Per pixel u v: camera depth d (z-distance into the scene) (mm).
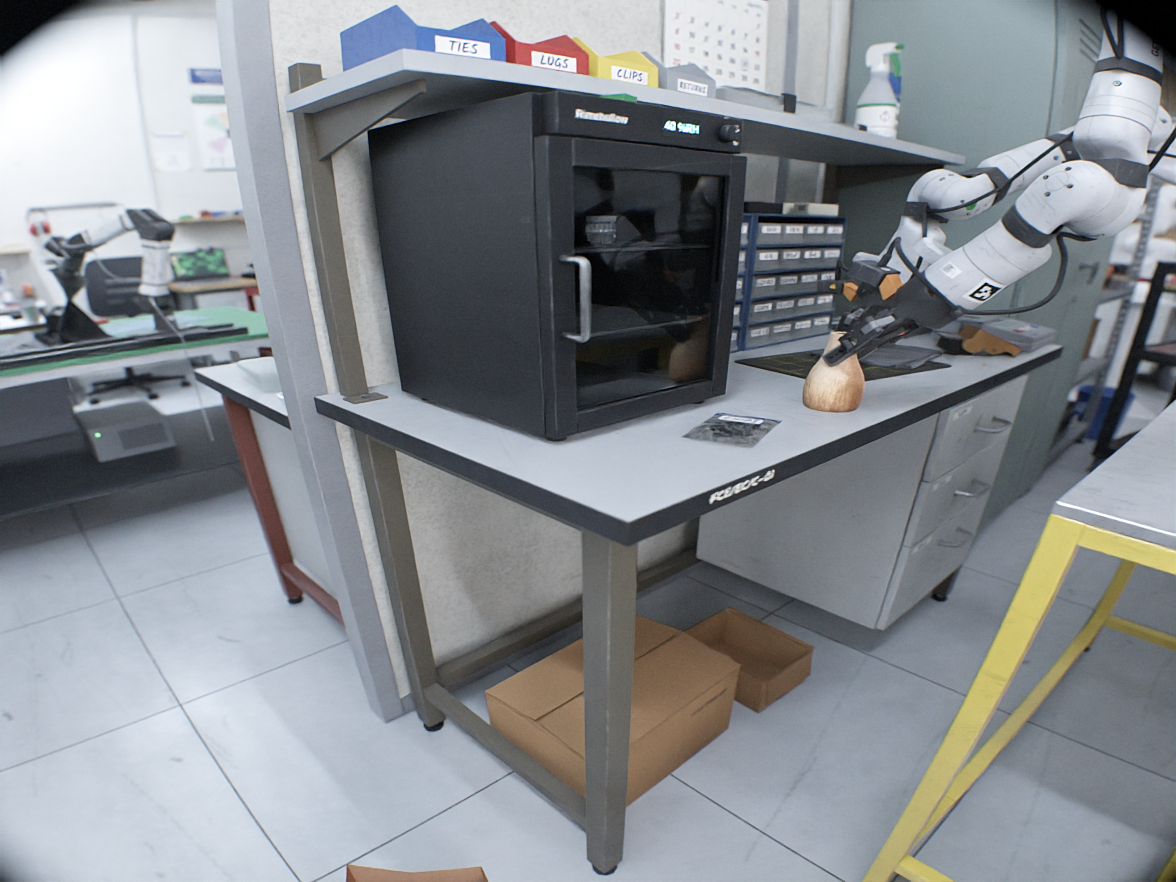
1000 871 935
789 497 1384
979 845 989
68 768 1136
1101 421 2901
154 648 1517
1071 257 1558
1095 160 551
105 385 3902
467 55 605
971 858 966
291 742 1241
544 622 1400
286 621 1640
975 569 1862
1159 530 502
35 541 2037
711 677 1155
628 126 606
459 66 568
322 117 723
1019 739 1219
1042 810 1046
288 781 1145
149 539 2063
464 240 691
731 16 1144
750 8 1166
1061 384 1970
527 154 579
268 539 1601
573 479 632
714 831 1049
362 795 1121
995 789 1103
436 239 726
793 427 785
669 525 583
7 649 1482
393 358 1007
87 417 2282
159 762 1171
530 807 1103
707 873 970
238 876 944
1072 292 1681
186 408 3565
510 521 1312
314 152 758
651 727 1040
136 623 1614
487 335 726
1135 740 1186
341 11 747
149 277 1826
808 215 1205
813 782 1145
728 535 1549
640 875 969
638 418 824
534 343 674
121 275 3814
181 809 1067
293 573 1604
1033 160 793
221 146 4007
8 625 1580
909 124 1401
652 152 638
